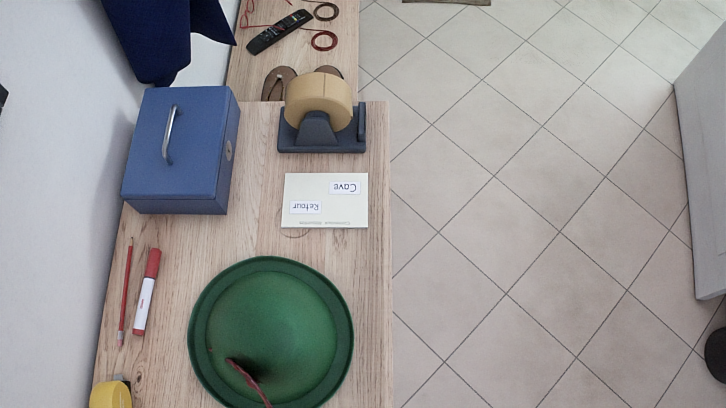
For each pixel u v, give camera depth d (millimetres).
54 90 592
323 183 775
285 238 745
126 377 657
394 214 1673
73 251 642
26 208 540
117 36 730
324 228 751
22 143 531
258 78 1347
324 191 769
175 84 1011
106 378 656
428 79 1905
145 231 749
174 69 831
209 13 861
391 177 1730
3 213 498
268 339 551
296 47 1391
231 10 1412
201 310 694
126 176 702
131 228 751
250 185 781
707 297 1491
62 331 606
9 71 500
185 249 737
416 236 1641
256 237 745
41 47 558
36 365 544
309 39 1404
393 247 1625
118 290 710
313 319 601
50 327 580
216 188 711
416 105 1855
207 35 936
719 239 1448
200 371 656
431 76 1911
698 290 1523
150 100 758
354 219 750
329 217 751
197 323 686
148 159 714
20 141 527
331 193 767
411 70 1923
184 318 694
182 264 727
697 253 1569
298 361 558
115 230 764
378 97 1870
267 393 595
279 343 549
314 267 726
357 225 746
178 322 691
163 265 727
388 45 1976
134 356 670
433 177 1730
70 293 630
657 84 1907
